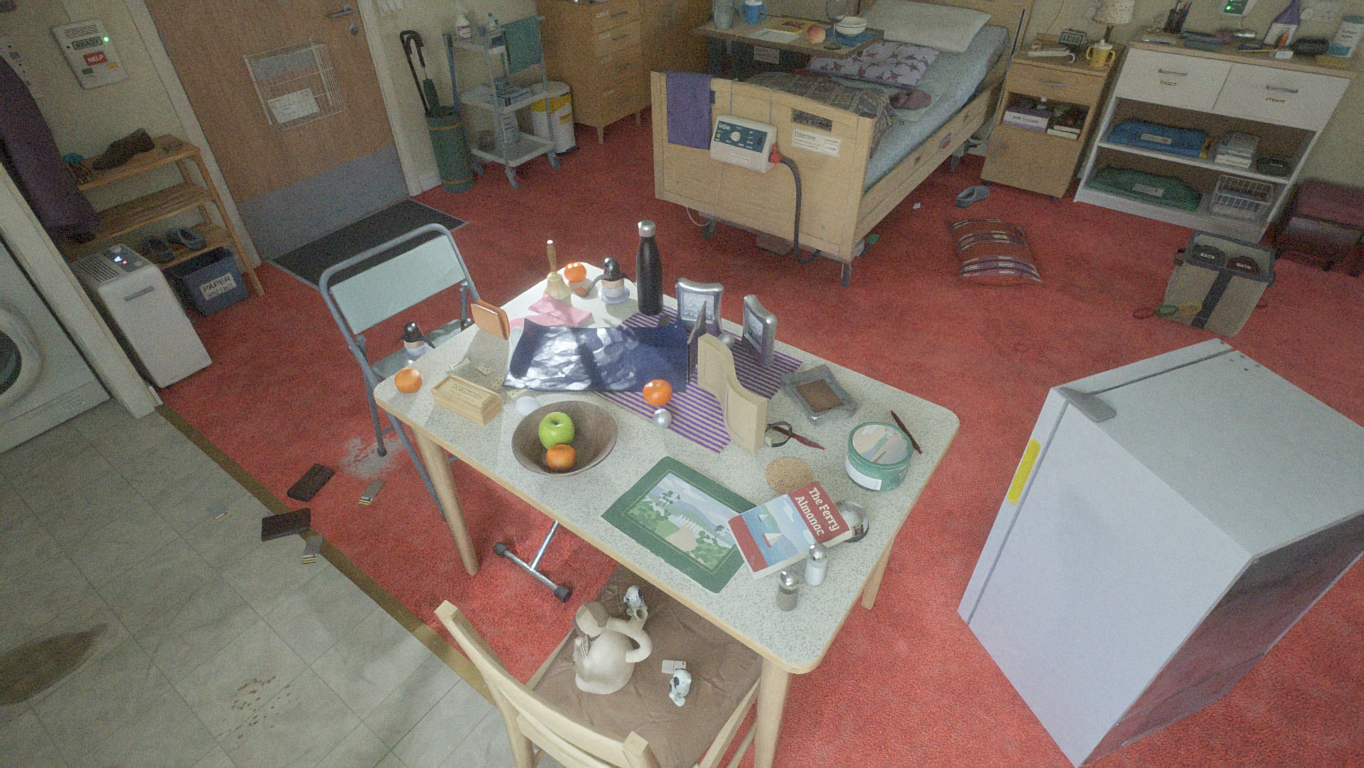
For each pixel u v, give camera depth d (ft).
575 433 5.055
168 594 6.933
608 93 14.908
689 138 10.027
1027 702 5.917
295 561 7.208
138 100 9.671
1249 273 9.288
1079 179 13.833
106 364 8.395
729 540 4.355
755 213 10.213
